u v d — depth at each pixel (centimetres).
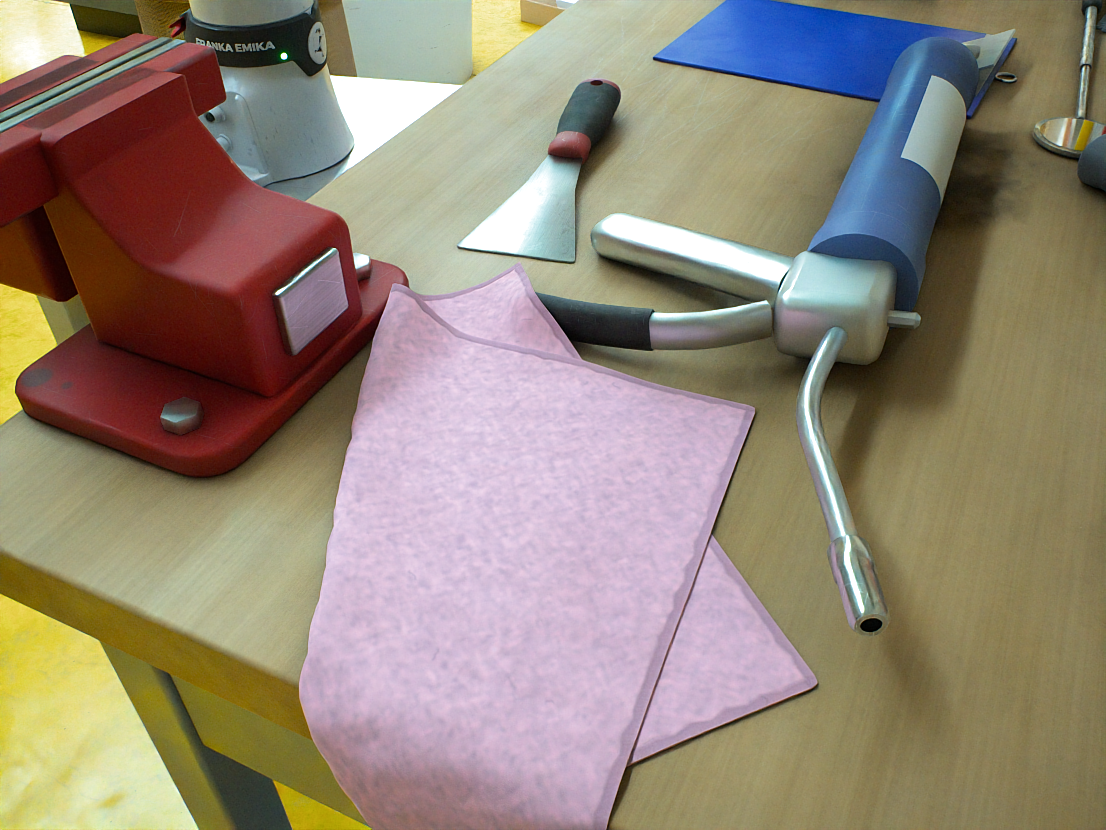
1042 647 35.3
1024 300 51.8
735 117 69.8
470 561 38.7
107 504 41.8
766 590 37.6
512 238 57.3
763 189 61.7
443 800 32.7
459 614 36.7
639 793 31.5
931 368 47.7
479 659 35.2
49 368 46.9
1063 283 53.0
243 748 51.6
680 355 48.9
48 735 135.2
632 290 53.4
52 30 348.7
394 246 57.4
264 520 40.9
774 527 40.0
